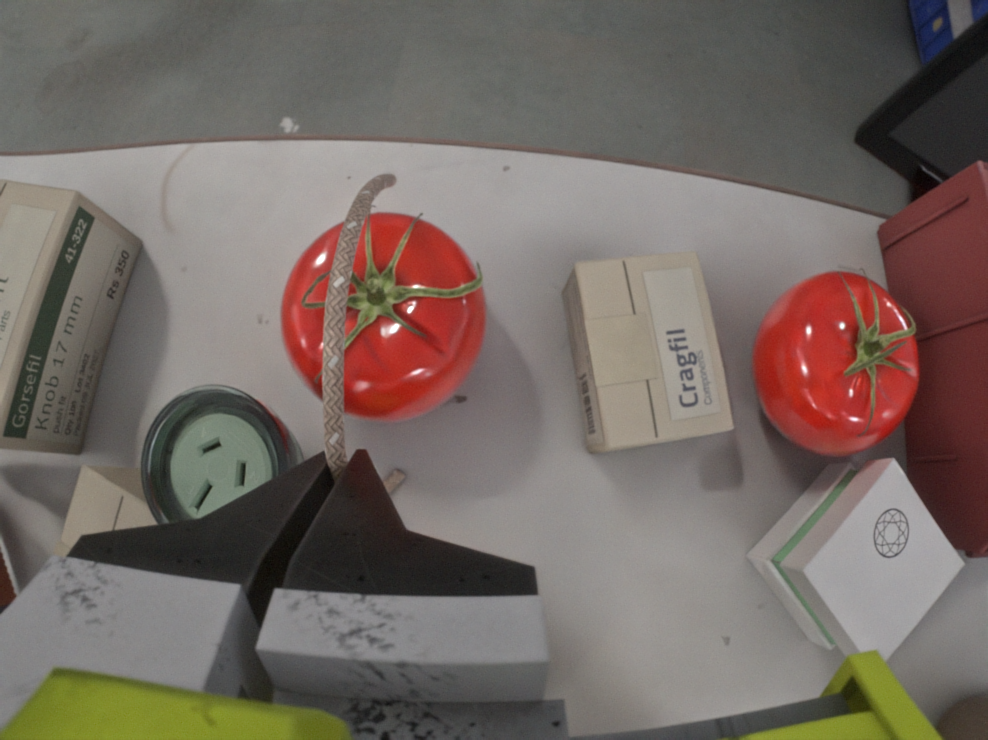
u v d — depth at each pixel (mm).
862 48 1198
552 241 245
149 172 250
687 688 208
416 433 228
